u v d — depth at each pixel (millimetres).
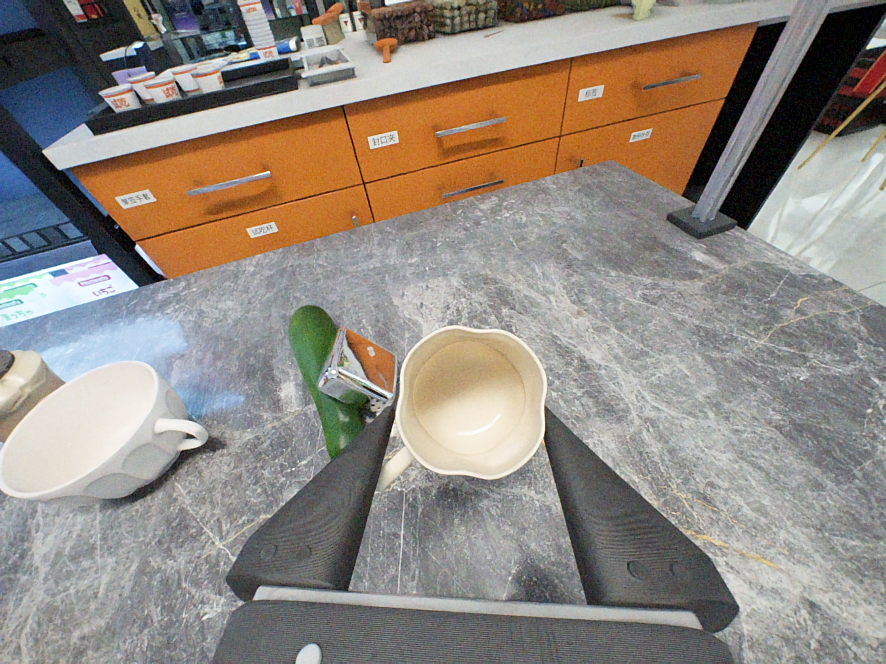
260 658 74
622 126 785
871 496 230
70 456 289
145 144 535
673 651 70
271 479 288
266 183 648
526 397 178
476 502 258
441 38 775
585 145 792
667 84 701
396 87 583
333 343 298
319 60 702
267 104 547
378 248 510
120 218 614
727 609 81
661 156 879
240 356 391
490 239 492
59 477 273
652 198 518
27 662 220
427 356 178
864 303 340
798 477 243
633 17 666
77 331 459
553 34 650
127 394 320
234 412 339
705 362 316
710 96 796
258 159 615
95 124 515
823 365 300
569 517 108
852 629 188
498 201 564
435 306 410
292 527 105
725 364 312
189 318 449
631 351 334
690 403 291
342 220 747
